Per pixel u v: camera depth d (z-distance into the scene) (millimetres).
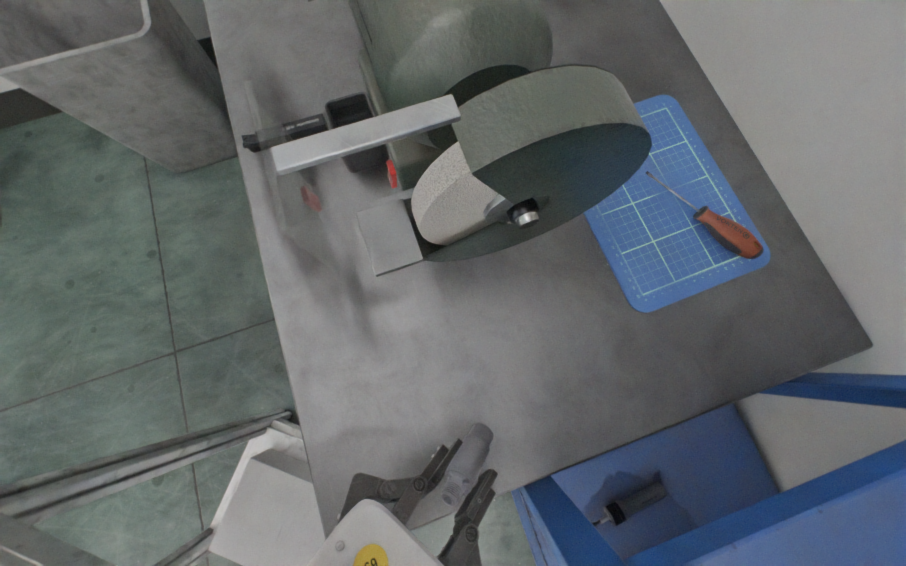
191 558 805
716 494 566
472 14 213
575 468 575
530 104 172
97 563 365
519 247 403
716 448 582
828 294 390
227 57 465
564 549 279
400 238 259
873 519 232
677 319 383
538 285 392
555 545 294
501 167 178
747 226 406
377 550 216
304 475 862
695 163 425
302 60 464
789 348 376
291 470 863
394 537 224
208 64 1151
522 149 168
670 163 425
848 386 383
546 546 548
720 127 441
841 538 229
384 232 261
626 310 385
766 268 397
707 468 575
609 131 181
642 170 423
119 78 903
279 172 145
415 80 236
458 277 394
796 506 242
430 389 366
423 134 274
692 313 385
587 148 191
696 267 394
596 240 405
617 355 374
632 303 384
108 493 520
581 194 261
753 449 582
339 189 420
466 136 178
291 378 368
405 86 242
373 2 245
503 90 175
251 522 817
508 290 391
